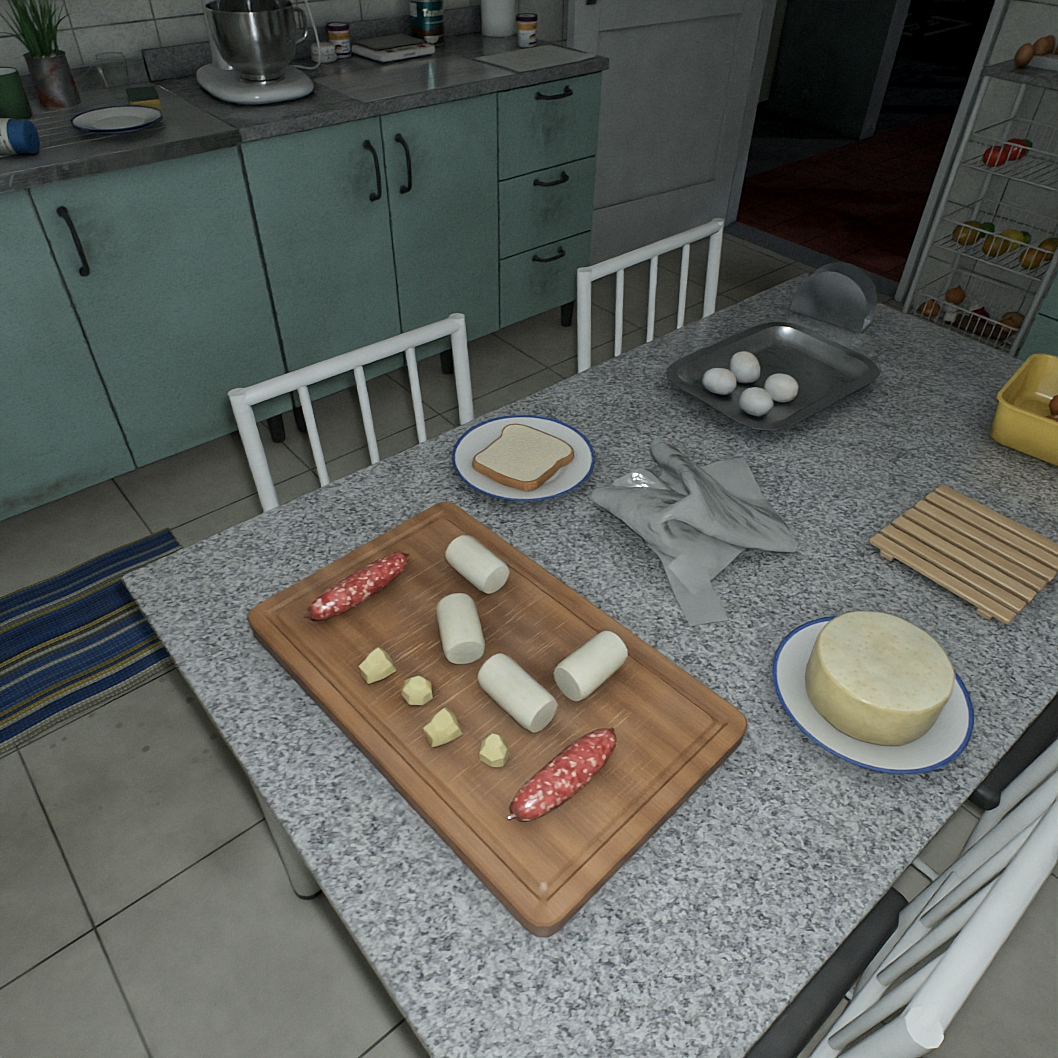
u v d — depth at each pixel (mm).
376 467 1073
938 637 866
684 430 1147
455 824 672
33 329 1763
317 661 802
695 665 833
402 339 1071
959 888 733
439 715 727
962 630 874
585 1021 587
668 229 3453
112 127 1763
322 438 2418
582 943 627
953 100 5380
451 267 2413
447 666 796
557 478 1050
